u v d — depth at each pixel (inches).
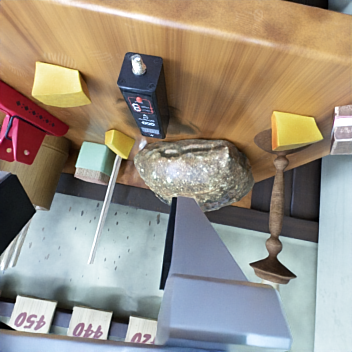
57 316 13.97
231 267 2.01
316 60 4.33
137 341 13.45
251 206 17.00
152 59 4.99
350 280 12.60
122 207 16.39
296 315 15.50
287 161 7.68
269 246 7.09
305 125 6.18
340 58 4.24
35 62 6.24
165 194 10.22
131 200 15.81
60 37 5.06
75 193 15.67
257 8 4.33
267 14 4.31
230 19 4.22
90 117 9.57
